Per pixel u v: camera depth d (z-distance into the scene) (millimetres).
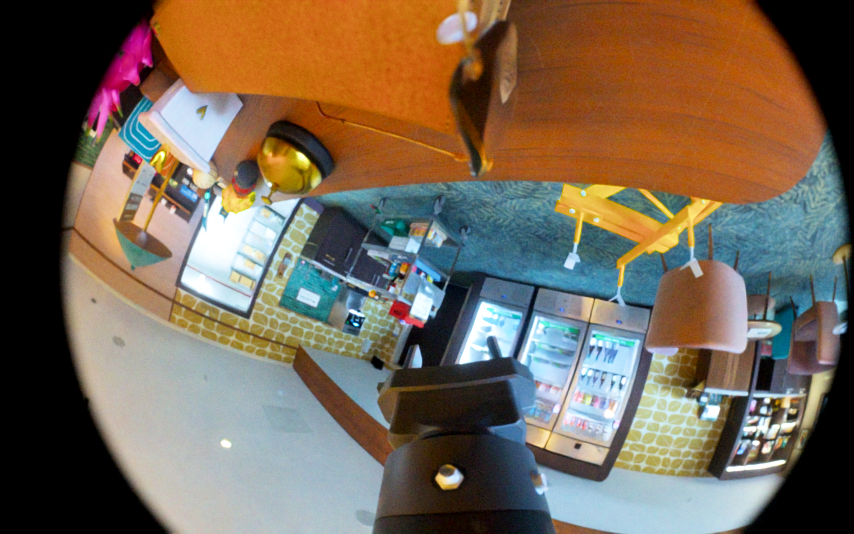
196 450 650
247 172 268
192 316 1984
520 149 130
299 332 3538
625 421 1947
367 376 3787
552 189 1440
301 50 57
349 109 141
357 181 247
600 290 2613
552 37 63
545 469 2120
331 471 1504
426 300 1986
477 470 78
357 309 4079
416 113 80
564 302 2972
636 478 1759
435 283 5642
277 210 5662
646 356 2159
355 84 72
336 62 62
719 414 1613
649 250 817
